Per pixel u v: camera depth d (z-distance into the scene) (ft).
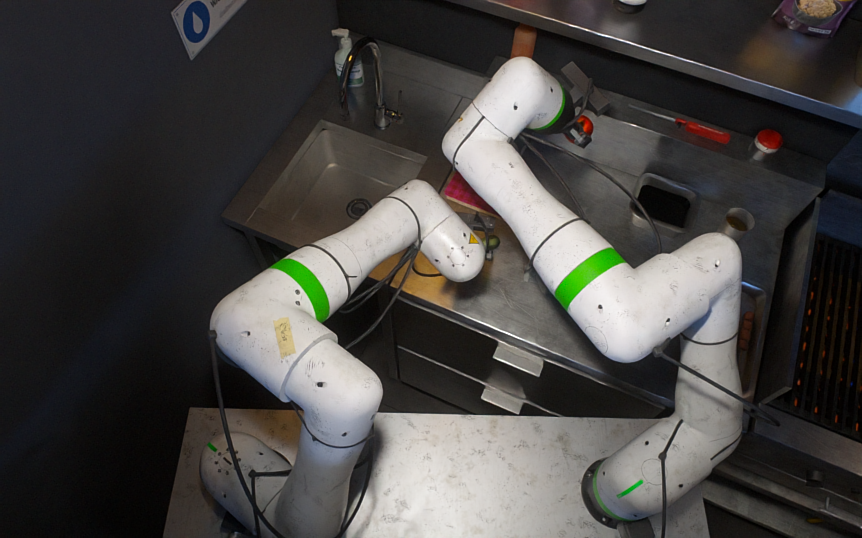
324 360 2.677
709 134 4.918
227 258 5.673
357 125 5.795
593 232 3.087
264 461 3.626
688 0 3.967
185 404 5.964
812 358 5.036
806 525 6.240
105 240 4.058
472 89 5.845
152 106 3.997
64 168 3.510
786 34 3.815
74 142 3.507
